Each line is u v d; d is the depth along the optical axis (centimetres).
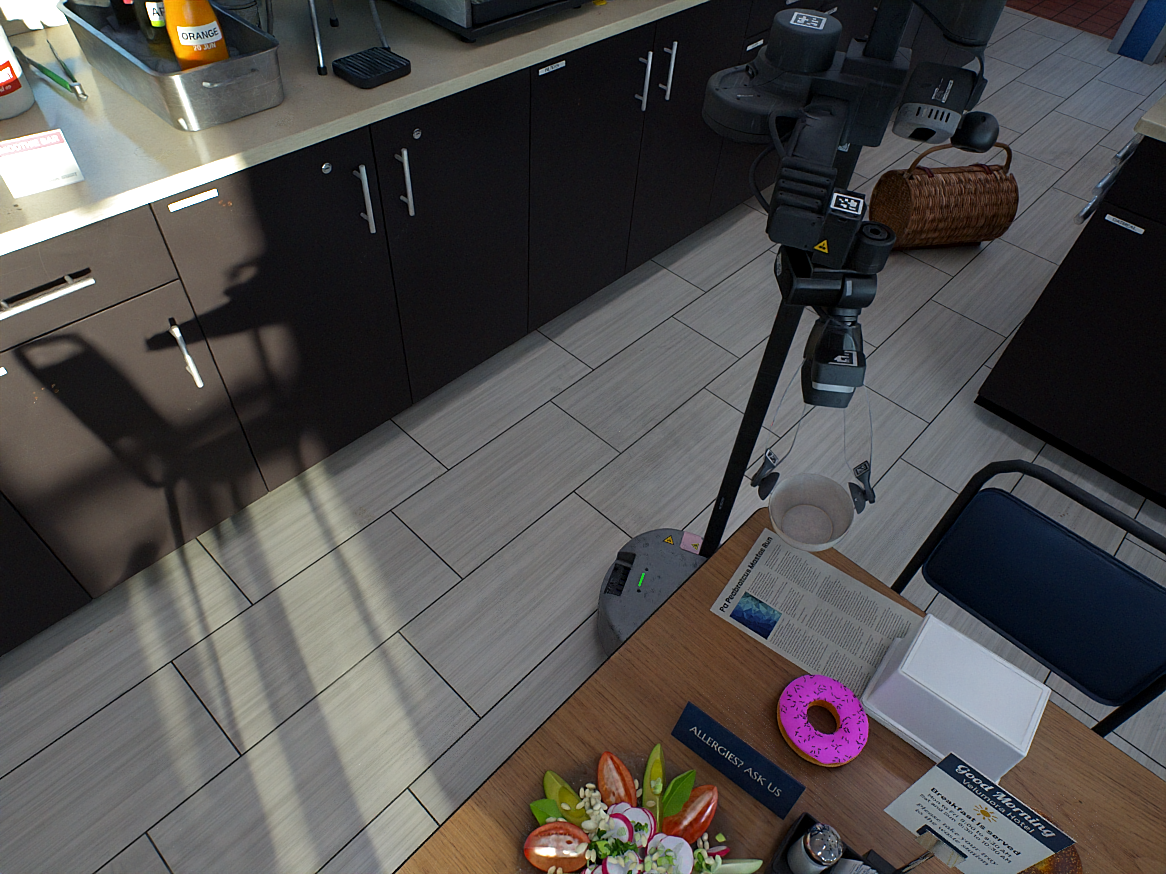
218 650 170.0
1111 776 89.8
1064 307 197.9
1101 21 480.2
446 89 155.1
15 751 153.5
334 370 179.5
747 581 103.9
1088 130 376.0
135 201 122.3
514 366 237.4
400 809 150.9
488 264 199.5
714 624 99.3
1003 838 63.4
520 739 161.5
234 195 136.7
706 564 105.3
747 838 82.5
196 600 177.7
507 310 217.1
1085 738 92.6
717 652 96.7
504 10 165.1
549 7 172.9
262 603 178.3
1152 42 432.0
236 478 175.6
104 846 143.5
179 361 147.4
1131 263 182.2
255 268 148.3
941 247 297.8
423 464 209.0
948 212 276.1
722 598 101.9
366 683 167.3
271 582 182.0
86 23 135.8
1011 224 284.9
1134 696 108.7
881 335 259.8
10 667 164.6
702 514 204.1
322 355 174.0
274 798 150.8
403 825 149.1
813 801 85.5
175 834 145.5
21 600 151.4
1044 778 89.1
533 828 81.7
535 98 178.6
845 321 83.9
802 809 84.9
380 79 149.7
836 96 93.2
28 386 128.7
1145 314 185.9
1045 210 322.4
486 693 167.6
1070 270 192.3
